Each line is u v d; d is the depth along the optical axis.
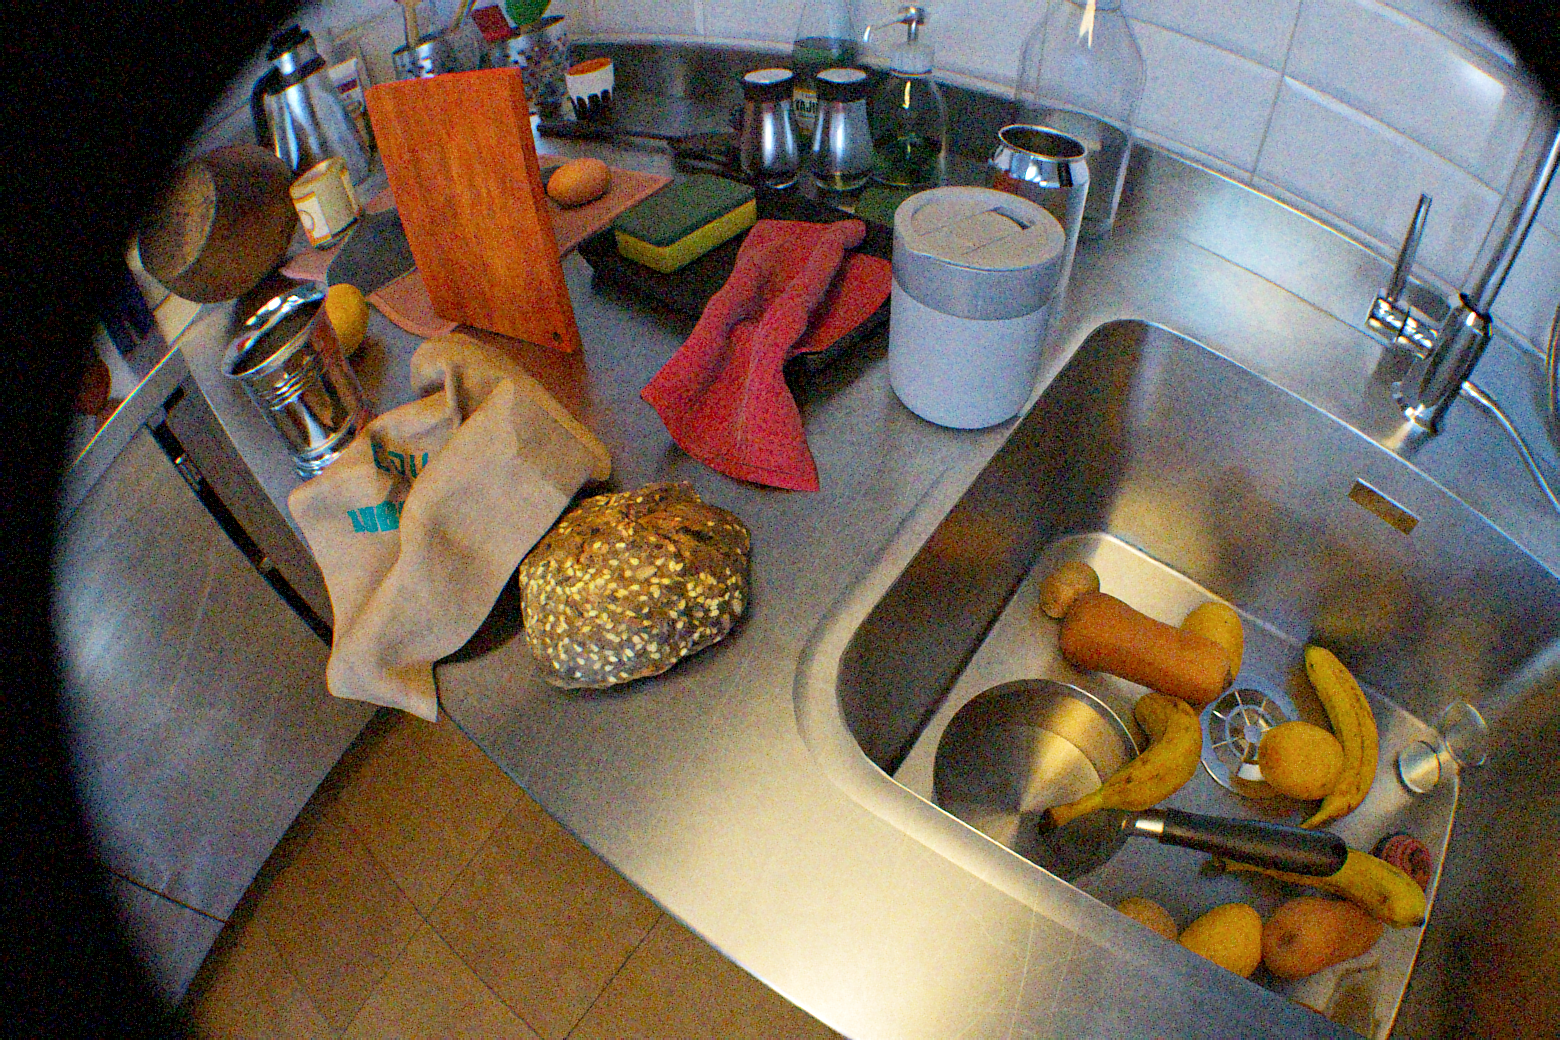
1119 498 0.619
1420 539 0.457
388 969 0.999
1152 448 0.564
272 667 0.854
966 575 0.469
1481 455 0.441
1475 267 0.413
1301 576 0.554
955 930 0.274
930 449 0.405
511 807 1.190
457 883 1.104
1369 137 0.399
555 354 0.447
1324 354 0.483
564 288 0.409
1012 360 0.366
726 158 0.606
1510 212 0.300
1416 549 0.465
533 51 0.611
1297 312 0.511
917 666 0.468
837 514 0.379
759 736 0.315
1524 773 0.429
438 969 1.014
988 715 0.525
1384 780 0.532
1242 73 0.426
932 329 0.352
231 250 0.441
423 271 0.432
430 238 0.399
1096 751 0.523
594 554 0.310
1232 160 0.493
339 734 1.039
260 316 0.333
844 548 0.368
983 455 0.404
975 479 0.397
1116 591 0.626
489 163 0.329
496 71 0.279
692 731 0.315
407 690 0.301
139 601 0.584
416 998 0.978
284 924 1.000
